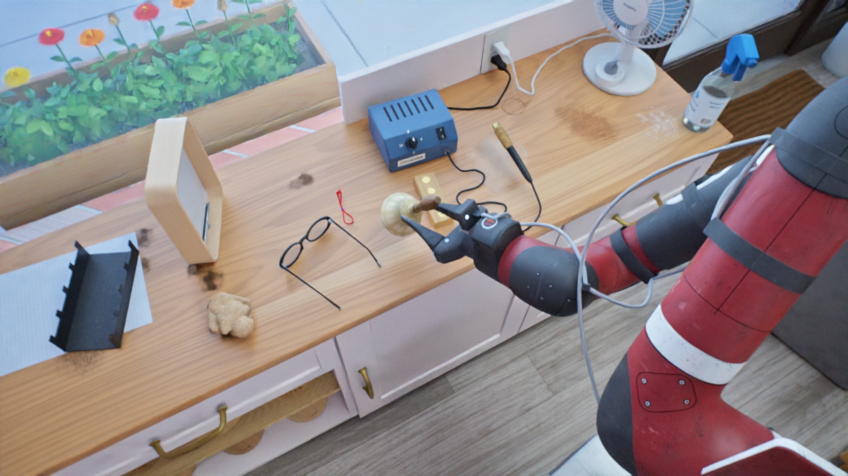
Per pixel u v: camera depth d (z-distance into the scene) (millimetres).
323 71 1658
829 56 2505
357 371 1274
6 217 1496
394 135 1177
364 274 1097
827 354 1710
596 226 723
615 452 678
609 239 873
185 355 1003
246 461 1521
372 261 1112
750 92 2440
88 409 948
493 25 1297
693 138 1304
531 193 1209
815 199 518
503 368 1766
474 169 1233
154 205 911
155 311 1045
